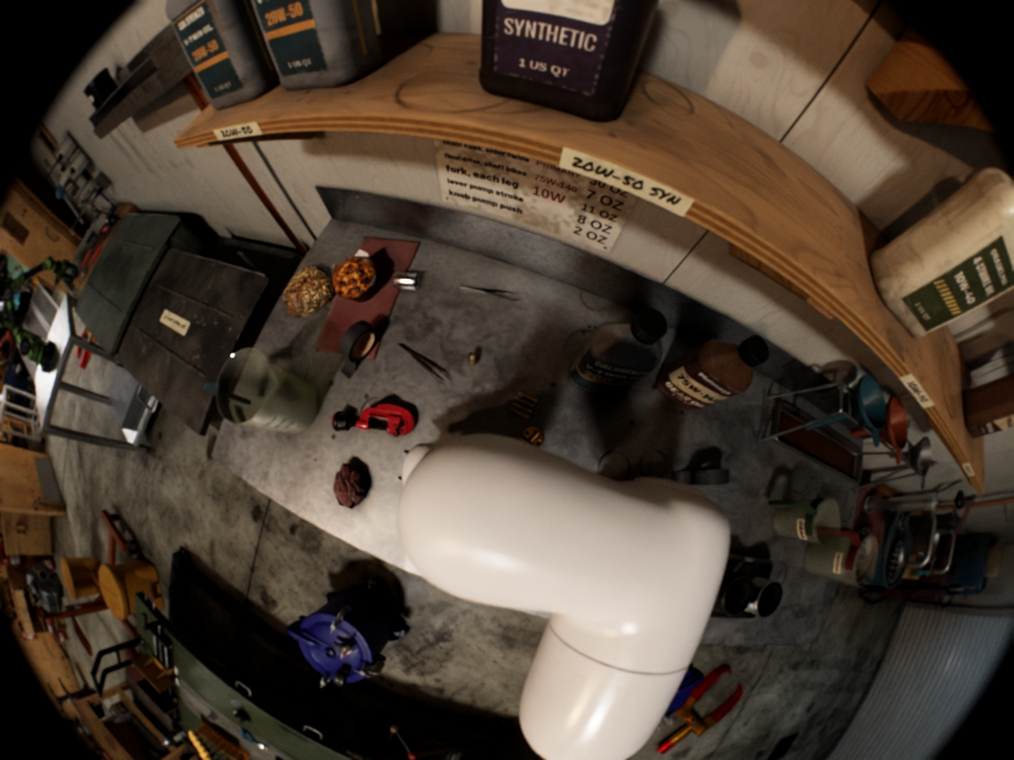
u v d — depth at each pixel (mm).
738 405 602
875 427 349
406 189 502
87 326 510
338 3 93
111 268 566
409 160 430
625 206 397
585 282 602
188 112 277
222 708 577
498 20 109
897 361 161
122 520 1114
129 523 1123
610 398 584
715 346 427
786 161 193
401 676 1175
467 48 193
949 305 104
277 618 1172
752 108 188
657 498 129
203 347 541
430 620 1257
